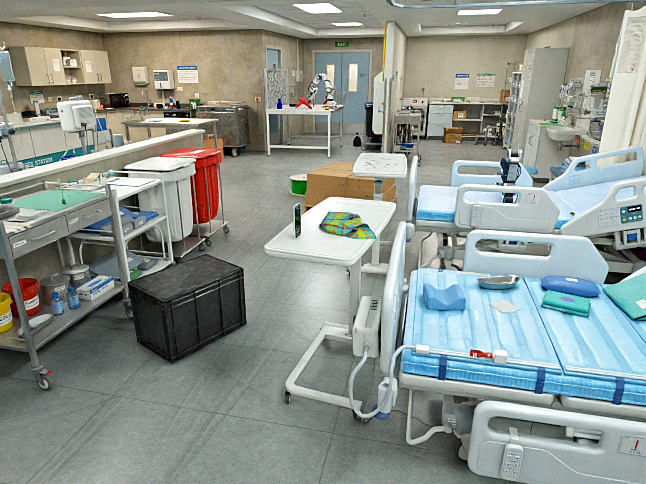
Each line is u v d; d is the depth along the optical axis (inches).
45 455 81.96
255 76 368.71
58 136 215.99
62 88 349.83
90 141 236.77
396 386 70.49
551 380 65.11
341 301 136.20
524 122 305.18
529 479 66.73
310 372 104.21
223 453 82.24
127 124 297.28
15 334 100.65
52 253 127.87
